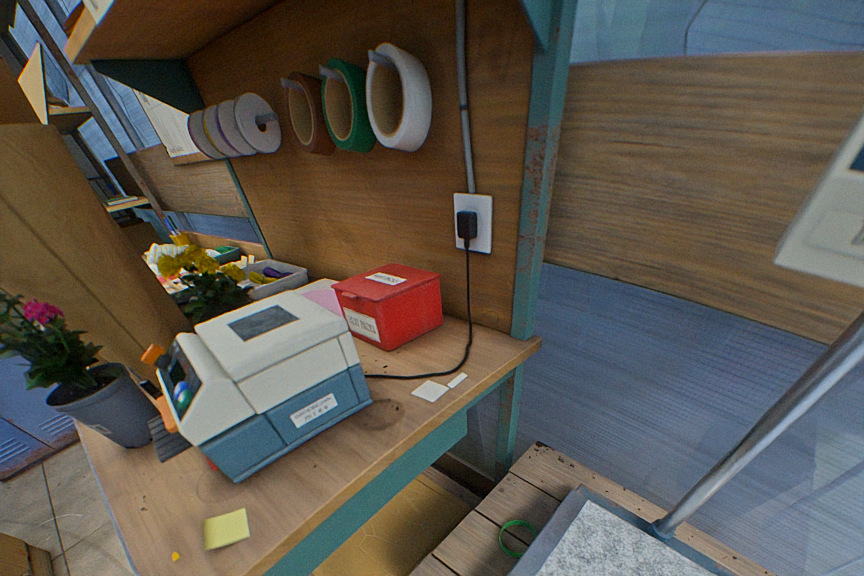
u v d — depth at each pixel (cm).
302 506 37.4
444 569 61.9
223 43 49.6
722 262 36.3
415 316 57.2
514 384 66.1
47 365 34.5
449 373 52.4
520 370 64.5
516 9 27.3
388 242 62.1
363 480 41.1
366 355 57.8
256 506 37.6
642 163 34.4
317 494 38.4
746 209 31.5
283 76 47.8
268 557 34.2
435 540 103.1
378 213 58.1
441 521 107.1
